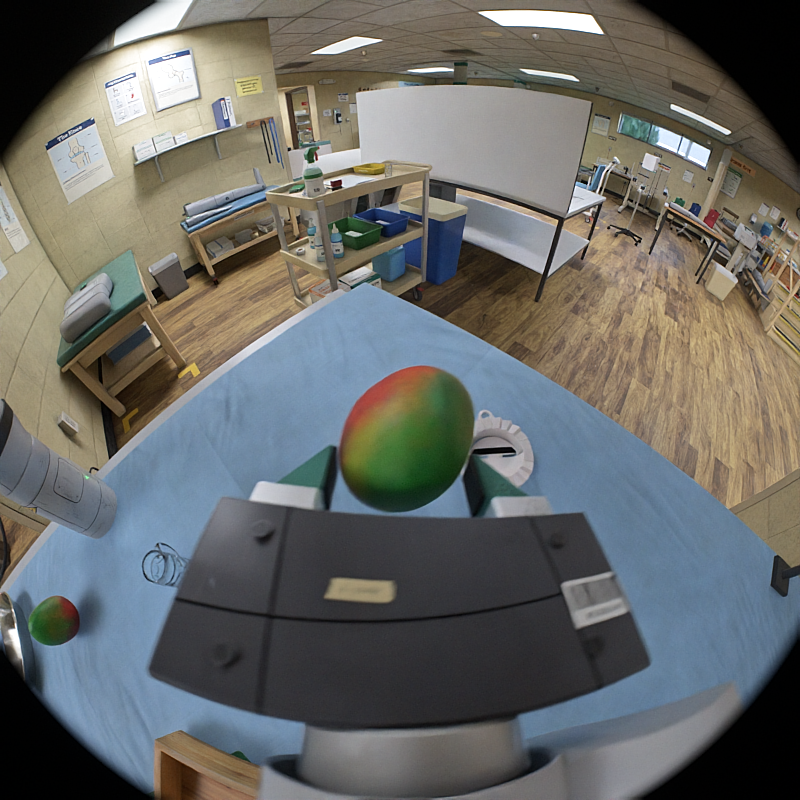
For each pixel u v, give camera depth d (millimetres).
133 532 297
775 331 1843
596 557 73
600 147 4469
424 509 331
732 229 2689
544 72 3072
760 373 1553
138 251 1903
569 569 70
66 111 608
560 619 57
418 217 1740
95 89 668
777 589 162
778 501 519
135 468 357
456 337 503
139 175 1489
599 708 167
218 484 349
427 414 114
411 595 64
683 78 994
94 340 1073
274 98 1838
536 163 1286
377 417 118
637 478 332
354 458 116
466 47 2439
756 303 2381
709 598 208
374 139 1899
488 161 1480
